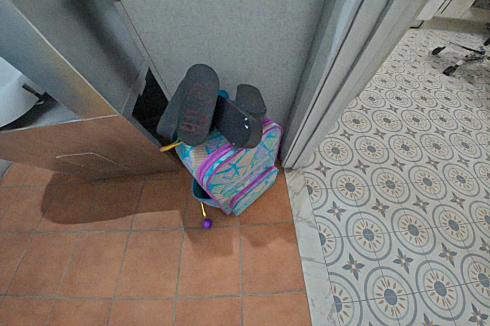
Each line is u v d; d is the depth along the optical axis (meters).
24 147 0.403
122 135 0.425
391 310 0.474
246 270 0.543
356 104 0.970
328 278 0.526
